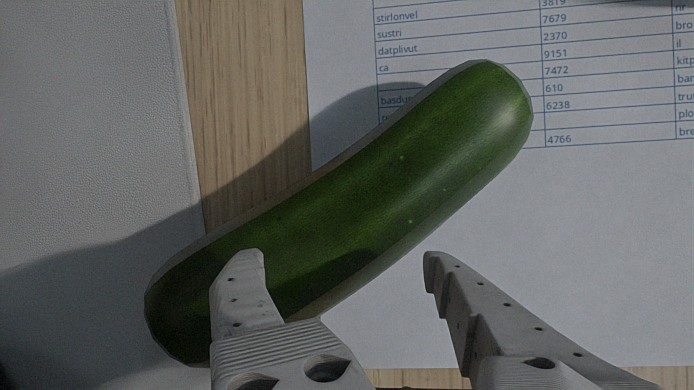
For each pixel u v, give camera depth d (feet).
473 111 0.490
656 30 0.592
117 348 0.690
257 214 0.527
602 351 0.616
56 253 0.695
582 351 0.293
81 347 0.697
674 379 0.608
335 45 0.642
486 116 0.489
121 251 0.682
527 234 0.621
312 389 0.198
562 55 0.607
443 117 0.496
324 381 0.219
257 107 0.660
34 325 0.705
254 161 0.663
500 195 0.624
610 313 0.613
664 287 0.603
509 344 0.299
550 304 0.622
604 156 0.606
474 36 0.619
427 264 0.438
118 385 0.692
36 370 0.708
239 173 0.667
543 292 0.622
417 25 0.627
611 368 0.271
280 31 0.651
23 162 0.695
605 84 0.602
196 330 0.490
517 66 0.614
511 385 0.203
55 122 0.686
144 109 0.669
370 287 0.650
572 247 0.615
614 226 0.608
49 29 0.681
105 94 0.675
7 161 0.698
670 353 0.606
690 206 0.596
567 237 0.615
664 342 0.606
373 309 0.651
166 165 0.668
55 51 0.682
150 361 0.684
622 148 0.603
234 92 0.663
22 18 0.686
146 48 0.664
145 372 0.686
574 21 0.603
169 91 0.663
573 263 0.616
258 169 0.663
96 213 0.684
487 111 0.489
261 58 0.656
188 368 0.677
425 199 0.505
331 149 0.648
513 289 0.627
